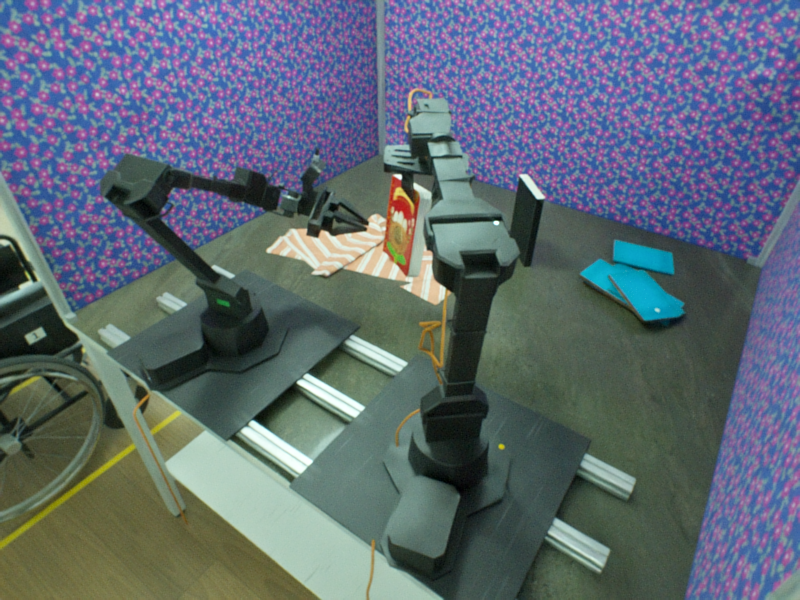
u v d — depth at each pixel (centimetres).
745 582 53.5
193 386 99.2
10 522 171.3
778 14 115.4
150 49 114.3
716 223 145.1
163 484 161.2
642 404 102.4
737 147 132.9
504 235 60.0
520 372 108.8
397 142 195.6
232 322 102.0
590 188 161.1
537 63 151.0
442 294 129.6
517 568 73.2
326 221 103.6
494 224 61.5
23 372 162.7
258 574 159.6
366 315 122.8
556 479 84.6
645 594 74.1
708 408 101.9
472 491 81.6
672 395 104.5
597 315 124.5
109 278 126.1
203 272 92.2
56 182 108.2
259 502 153.9
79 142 109.1
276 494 156.0
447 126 74.8
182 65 121.8
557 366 110.5
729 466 81.5
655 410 101.3
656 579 75.8
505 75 158.4
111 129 113.6
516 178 174.2
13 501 177.2
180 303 120.4
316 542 144.6
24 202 104.6
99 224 119.1
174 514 171.2
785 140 126.3
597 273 133.2
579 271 139.3
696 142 137.7
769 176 132.1
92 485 182.6
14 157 100.3
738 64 124.1
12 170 100.8
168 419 206.2
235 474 161.2
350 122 180.2
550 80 151.4
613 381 107.3
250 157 148.9
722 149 135.0
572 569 76.7
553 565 77.1
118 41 108.2
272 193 104.0
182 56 121.0
